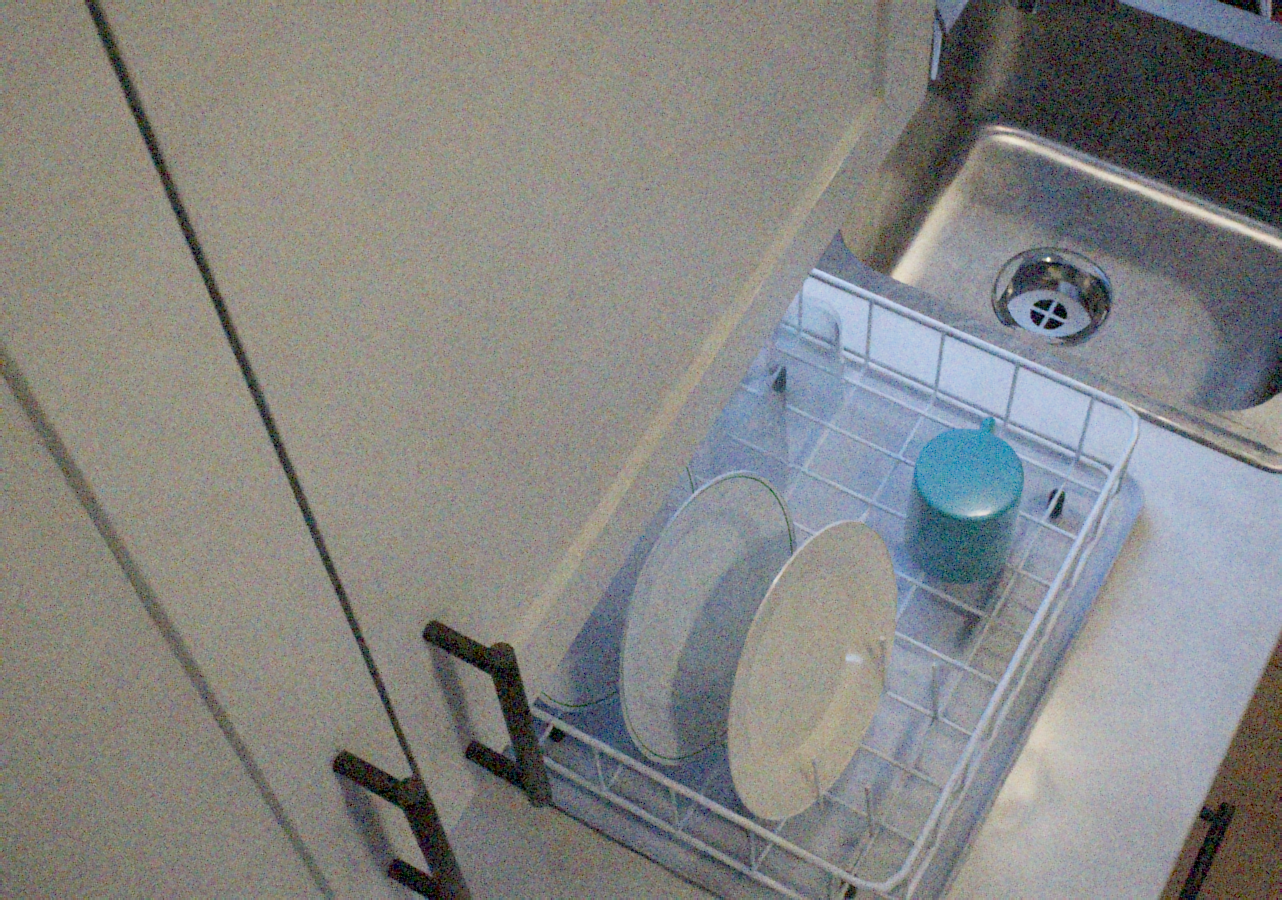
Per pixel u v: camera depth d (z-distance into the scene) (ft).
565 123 2.368
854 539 4.407
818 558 4.306
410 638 2.550
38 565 1.754
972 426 5.190
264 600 2.125
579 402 2.822
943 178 6.395
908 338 5.354
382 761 2.648
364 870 2.765
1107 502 5.050
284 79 1.727
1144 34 5.949
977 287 6.220
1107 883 4.555
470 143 2.164
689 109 2.720
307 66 1.751
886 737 4.761
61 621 1.828
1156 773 4.683
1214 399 5.954
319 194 1.865
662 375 3.108
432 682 2.691
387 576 2.397
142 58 1.534
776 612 4.277
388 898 2.909
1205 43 5.851
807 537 5.051
